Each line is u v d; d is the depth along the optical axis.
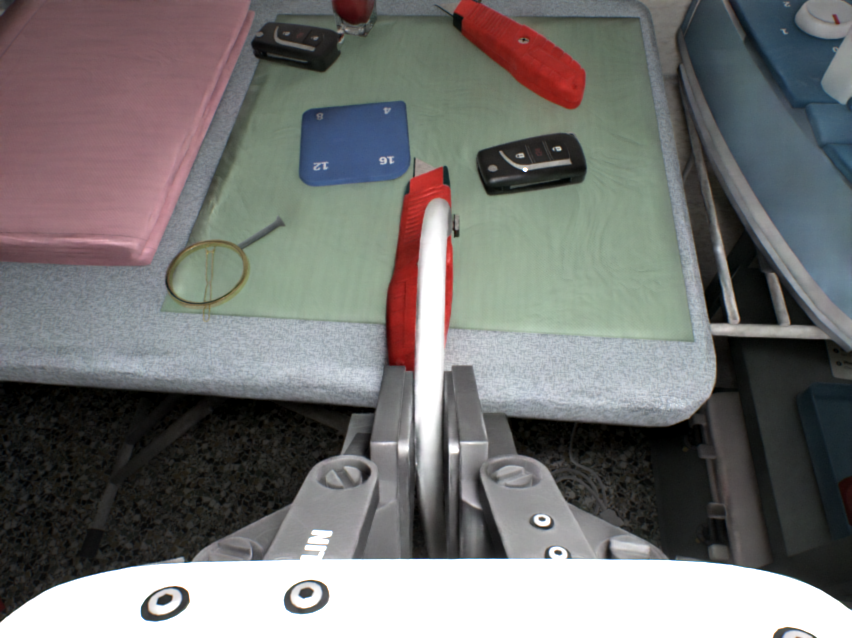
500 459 0.102
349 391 0.307
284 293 0.334
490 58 0.441
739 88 0.368
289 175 0.385
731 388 1.090
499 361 0.305
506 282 0.331
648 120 0.396
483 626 0.057
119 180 0.361
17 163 0.378
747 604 0.061
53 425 1.259
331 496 0.092
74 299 0.340
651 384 0.294
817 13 0.352
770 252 0.351
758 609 0.060
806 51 0.349
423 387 0.132
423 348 0.132
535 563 0.067
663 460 1.025
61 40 0.446
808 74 0.337
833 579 0.514
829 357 0.708
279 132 0.408
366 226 0.358
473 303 0.324
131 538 1.125
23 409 1.283
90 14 0.464
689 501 0.986
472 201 0.365
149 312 0.333
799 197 0.326
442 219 0.153
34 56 0.437
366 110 0.406
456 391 0.124
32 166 0.375
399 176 0.377
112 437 1.238
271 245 0.354
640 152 0.380
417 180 0.355
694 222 0.758
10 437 1.249
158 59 0.424
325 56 0.431
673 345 0.306
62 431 1.251
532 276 0.332
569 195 0.363
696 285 0.325
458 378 0.130
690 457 1.025
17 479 1.199
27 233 0.345
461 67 0.437
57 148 0.382
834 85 0.322
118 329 0.328
